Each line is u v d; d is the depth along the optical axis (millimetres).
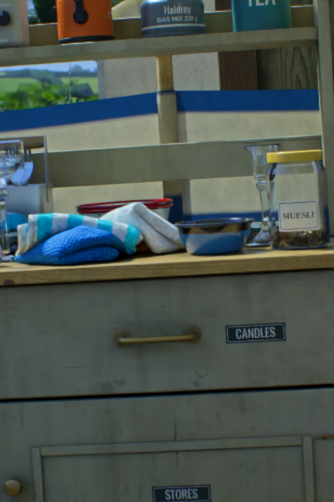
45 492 1970
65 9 2260
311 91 2378
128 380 1946
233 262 1905
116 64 7414
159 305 1932
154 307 1933
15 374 1958
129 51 2217
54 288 1943
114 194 2455
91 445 1955
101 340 1944
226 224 1951
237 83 2529
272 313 1920
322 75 2190
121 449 1951
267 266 1901
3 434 1968
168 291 1930
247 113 2399
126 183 2387
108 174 2387
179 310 1931
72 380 1952
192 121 2418
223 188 2419
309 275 1912
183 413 1943
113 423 1953
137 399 1947
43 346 1951
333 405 1925
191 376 1938
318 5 2180
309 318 1917
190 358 1936
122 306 1937
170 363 1938
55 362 1952
